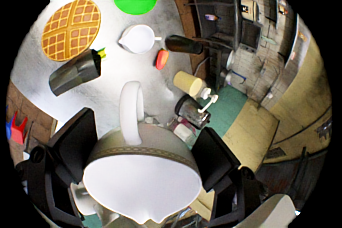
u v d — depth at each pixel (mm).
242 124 1761
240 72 1697
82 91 238
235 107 1971
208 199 1321
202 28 1120
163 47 348
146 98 459
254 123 1666
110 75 282
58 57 108
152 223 1963
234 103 2018
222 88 2285
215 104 2158
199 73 2213
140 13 198
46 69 104
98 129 360
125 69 308
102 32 176
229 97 2121
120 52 257
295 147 1041
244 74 1642
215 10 948
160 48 343
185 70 523
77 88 219
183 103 647
